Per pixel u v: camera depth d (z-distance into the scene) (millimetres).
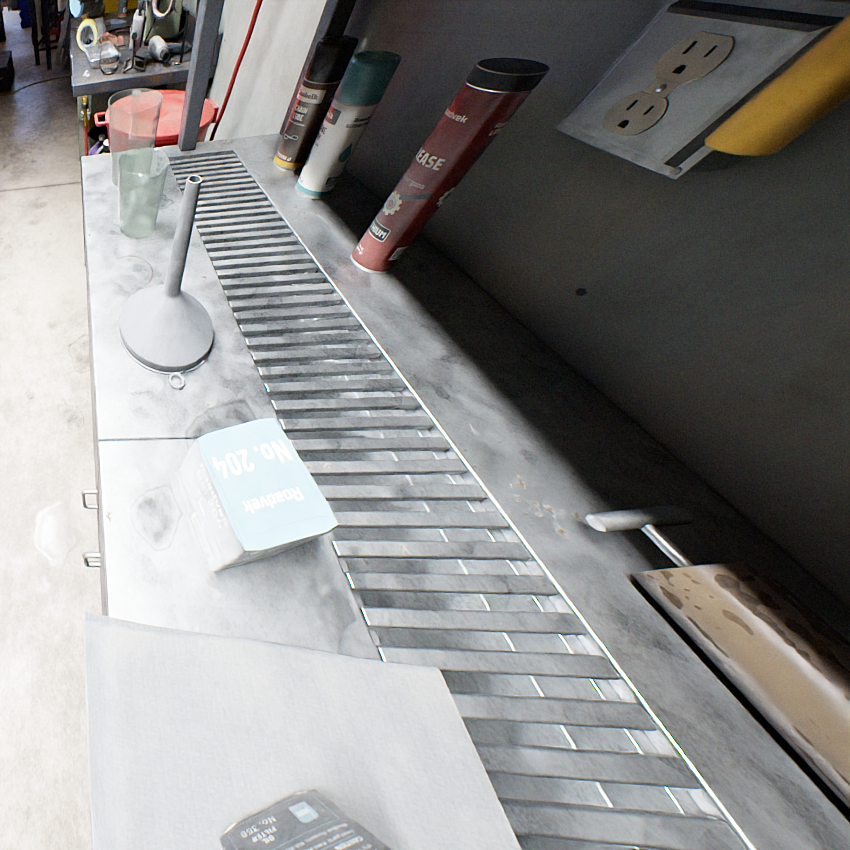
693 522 275
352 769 219
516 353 384
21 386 1516
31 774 811
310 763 222
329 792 214
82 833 750
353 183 634
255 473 253
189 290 511
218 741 233
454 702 233
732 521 273
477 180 450
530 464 315
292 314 460
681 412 302
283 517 233
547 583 264
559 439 325
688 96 267
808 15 226
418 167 401
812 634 198
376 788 213
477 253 453
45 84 4482
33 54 5694
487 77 331
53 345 1643
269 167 708
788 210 253
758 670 206
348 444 346
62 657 935
